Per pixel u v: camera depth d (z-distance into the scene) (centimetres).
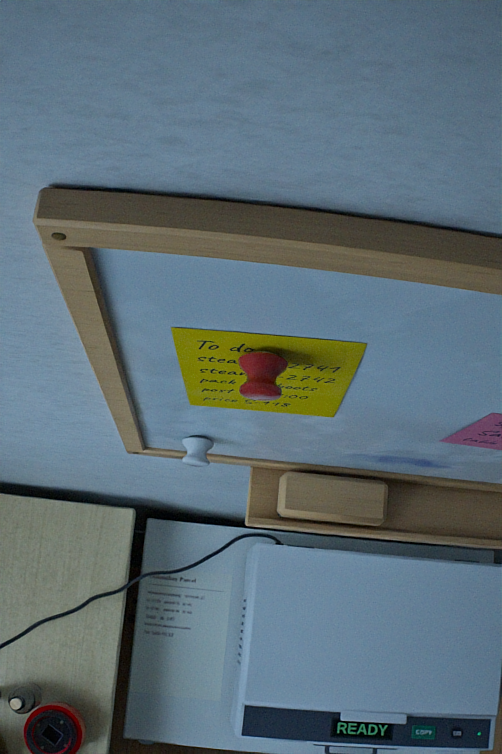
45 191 27.3
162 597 115.8
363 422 51.9
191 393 49.1
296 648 100.1
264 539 118.2
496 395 42.5
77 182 27.2
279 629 100.6
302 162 24.5
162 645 114.1
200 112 22.4
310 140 23.2
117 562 106.7
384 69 19.3
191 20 18.3
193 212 27.1
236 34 18.7
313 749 110.8
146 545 117.7
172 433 61.6
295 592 101.8
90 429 69.6
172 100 21.9
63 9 18.1
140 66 20.4
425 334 34.9
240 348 39.6
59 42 19.5
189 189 27.1
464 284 28.1
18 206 29.4
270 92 21.0
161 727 111.3
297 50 19.0
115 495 112.8
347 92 20.5
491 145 21.9
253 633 100.5
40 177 27.0
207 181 26.4
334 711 99.7
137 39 19.2
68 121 23.4
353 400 47.0
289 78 20.3
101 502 123.3
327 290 31.5
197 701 112.3
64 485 108.3
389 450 59.4
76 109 22.7
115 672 103.3
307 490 66.6
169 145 24.4
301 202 27.1
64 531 107.6
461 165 23.3
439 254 26.9
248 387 38.8
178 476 90.0
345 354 38.7
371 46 18.4
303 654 99.9
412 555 117.8
